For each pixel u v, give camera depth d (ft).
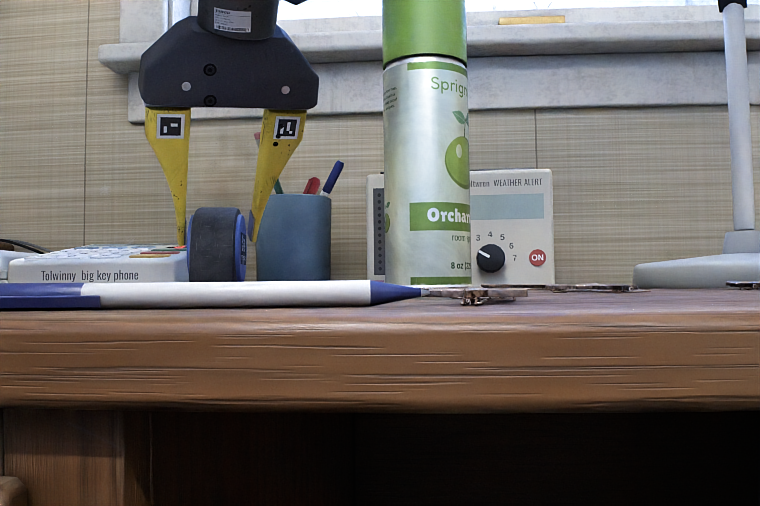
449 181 1.334
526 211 2.050
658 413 2.240
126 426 0.610
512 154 2.416
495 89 2.391
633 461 2.241
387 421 2.316
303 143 2.482
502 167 2.417
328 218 2.198
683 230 2.354
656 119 2.378
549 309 0.596
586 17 2.648
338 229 2.458
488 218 2.065
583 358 0.514
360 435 2.322
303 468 1.436
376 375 0.527
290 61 1.385
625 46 2.301
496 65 2.395
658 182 2.368
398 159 1.352
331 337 0.531
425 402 0.524
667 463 2.231
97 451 0.604
